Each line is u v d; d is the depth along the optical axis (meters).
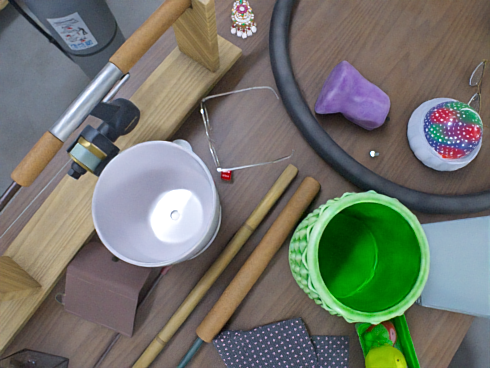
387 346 0.432
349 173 0.528
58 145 0.373
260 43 0.600
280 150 0.562
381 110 0.514
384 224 0.468
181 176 0.518
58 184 0.527
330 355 0.498
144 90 0.561
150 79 0.565
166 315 0.508
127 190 0.491
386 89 0.589
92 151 0.437
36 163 0.363
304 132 0.544
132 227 0.497
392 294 0.420
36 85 1.368
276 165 0.557
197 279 0.520
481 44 0.615
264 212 0.524
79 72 1.383
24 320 0.486
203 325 0.482
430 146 0.520
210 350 0.500
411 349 0.462
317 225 0.391
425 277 0.381
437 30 0.618
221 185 0.549
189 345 0.500
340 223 0.528
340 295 0.507
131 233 0.490
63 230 0.513
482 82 0.598
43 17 0.853
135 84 0.580
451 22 0.622
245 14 0.606
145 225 0.515
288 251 0.531
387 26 0.616
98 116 0.416
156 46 0.595
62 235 0.512
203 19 0.433
